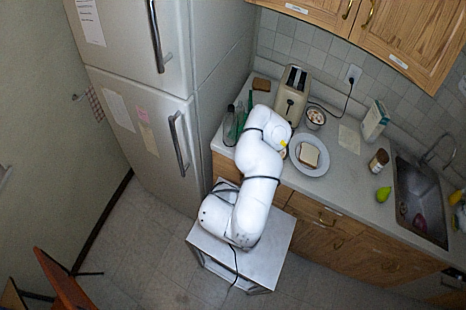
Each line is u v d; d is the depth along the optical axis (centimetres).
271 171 43.8
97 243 146.0
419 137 92.8
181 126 76.4
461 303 85.9
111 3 47.0
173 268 144.9
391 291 134.1
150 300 129.8
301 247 132.9
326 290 140.1
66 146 99.5
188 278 142.1
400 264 90.7
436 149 88.5
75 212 119.2
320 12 59.5
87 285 125.9
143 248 150.2
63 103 88.6
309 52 101.5
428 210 93.6
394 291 122.9
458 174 84.0
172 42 50.1
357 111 108.4
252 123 46.7
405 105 87.7
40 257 62.4
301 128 102.7
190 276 143.1
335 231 98.5
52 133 86.3
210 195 53.1
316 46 97.0
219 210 48.3
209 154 108.0
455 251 65.0
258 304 135.1
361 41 58.4
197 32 54.6
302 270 149.3
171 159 101.2
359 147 99.4
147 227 159.7
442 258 64.9
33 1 47.1
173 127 68.7
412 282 99.2
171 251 151.7
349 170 91.1
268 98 112.7
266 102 110.8
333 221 92.9
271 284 77.7
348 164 92.9
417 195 105.7
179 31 47.0
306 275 147.1
